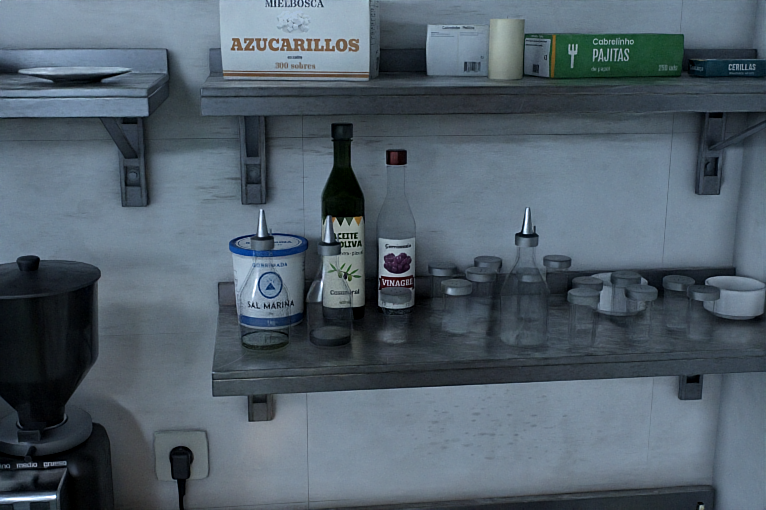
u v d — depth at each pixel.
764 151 1.538
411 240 1.444
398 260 1.441
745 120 1.592
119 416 1.573
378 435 1.641
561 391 1.667
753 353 1.342
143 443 1.589
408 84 1.220
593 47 1.352
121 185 1.465
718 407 1.715
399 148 1.527
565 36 1.336
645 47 1.377
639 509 1.715
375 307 1.522
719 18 1.545
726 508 1.697
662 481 1.736
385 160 1.529
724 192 1.618
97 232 1.497
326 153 1.514
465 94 1.202
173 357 1.561
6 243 1.483
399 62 1.477
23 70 1.229
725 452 1.695
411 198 1.549
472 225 1.574
